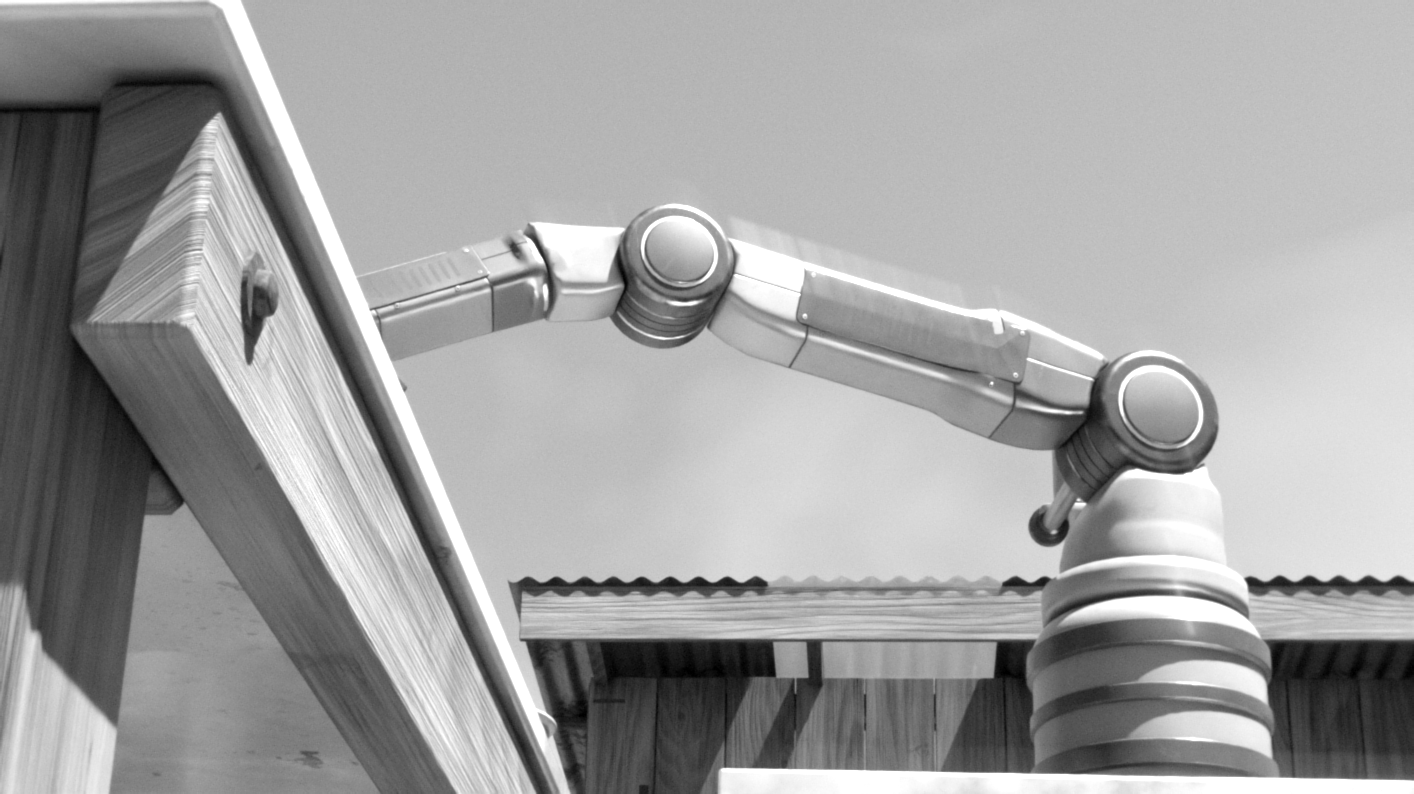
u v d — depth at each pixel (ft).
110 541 2.488
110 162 2.408
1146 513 5.475
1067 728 5.303
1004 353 5.622
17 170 2.474
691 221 5.565
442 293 5.380
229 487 2.669
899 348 5.586
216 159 2.426
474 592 3.834
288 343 2.720
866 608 20.799
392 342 5.383
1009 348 5.630
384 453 3.248
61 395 2.371
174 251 2.361
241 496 2.692
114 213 2.383
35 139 2.488
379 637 3.209
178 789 4.875
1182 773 5.153
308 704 4.346
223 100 2.453
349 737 3.506
